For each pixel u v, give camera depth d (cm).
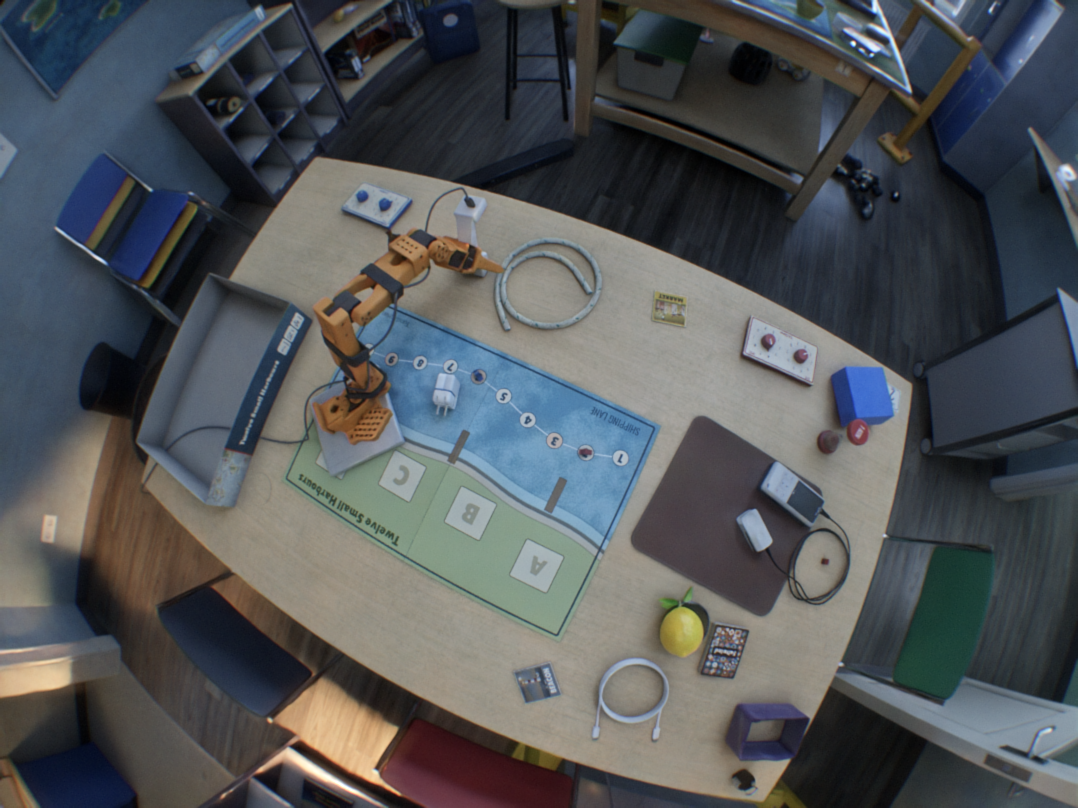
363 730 122.8
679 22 133.8
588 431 68.4
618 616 62.9
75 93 44.8
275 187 159.1
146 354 150.0
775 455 67.7
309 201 79.4
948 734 51.3
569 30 195.8
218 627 68.0
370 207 76.4
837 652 60.4
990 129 123.0
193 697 120.7
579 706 59.8
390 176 80.0
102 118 66.3
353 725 123.1
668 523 65.3
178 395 69.4
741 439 67.9
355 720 123.6
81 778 67.2
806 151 146.7
